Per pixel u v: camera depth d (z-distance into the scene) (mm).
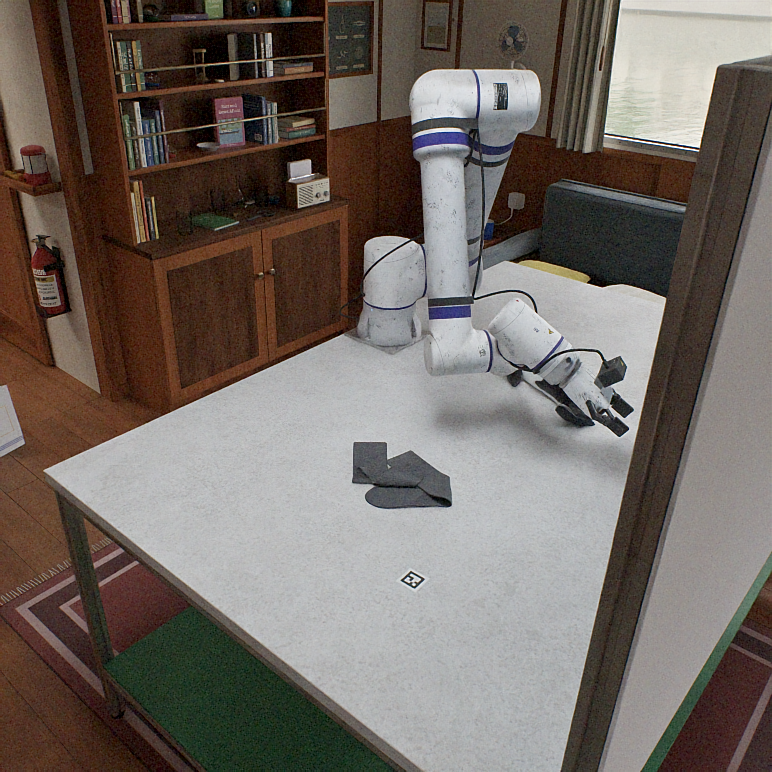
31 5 2766
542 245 3966
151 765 1926
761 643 2322
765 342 693
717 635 1225
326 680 1180
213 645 1991
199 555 1425
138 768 1922
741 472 841
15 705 2077
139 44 2852
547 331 1607
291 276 3652
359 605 1322
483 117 1658
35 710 2065
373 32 3984
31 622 2337
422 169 1682
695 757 1976
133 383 3526
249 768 1685
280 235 3509
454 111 1630
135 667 1922
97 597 1838
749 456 847
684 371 580
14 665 2196
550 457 1739
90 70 2827
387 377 2063
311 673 1191
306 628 1273
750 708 2113
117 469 1662
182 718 1794
